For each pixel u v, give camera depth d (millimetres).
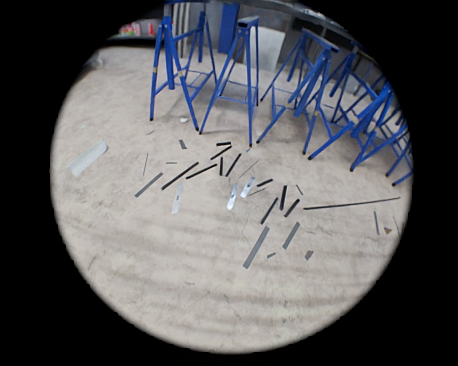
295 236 893
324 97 2293
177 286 662
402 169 1527
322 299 697
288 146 1389
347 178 1262
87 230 725
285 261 800
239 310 638
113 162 1008
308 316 643
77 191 838
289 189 1097
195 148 1201
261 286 712
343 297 705
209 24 2688
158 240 770
